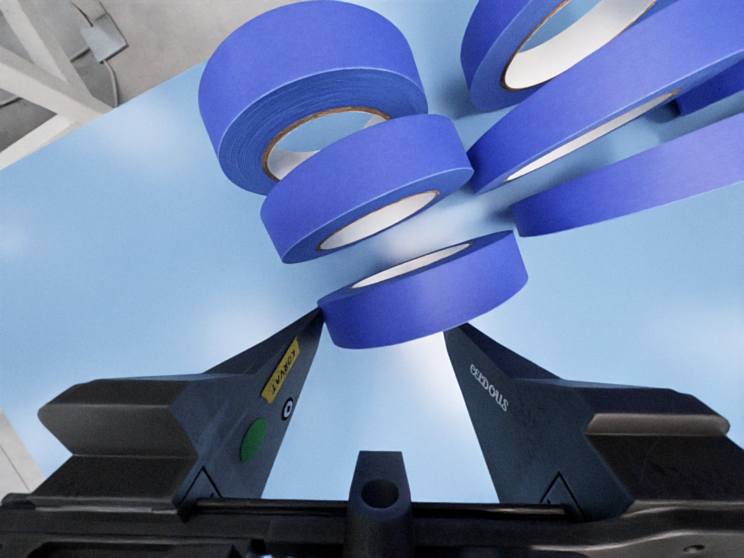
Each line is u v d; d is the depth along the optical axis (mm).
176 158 203
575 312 213
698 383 218
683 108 176
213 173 204
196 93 199
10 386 222
